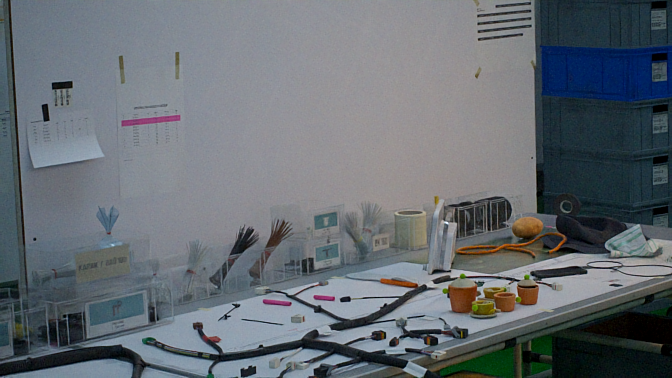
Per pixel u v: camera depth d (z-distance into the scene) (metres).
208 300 4.347
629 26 7.297
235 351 3.772
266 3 4.673
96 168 4.280
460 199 5.362
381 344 3.790
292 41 4.759
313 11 4.811
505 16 5.458
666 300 7.591
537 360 5.527
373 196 5.058
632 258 4.691
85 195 4.260
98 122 4.273
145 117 4.385
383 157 5.078
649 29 7.372
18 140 4.096
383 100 5.058
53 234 4.195
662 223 7.546
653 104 7.433
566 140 7.707
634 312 5.131
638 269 4.540
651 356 4.647
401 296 4.222
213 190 4.582
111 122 4.304
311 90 4.830
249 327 4.011
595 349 4.786
